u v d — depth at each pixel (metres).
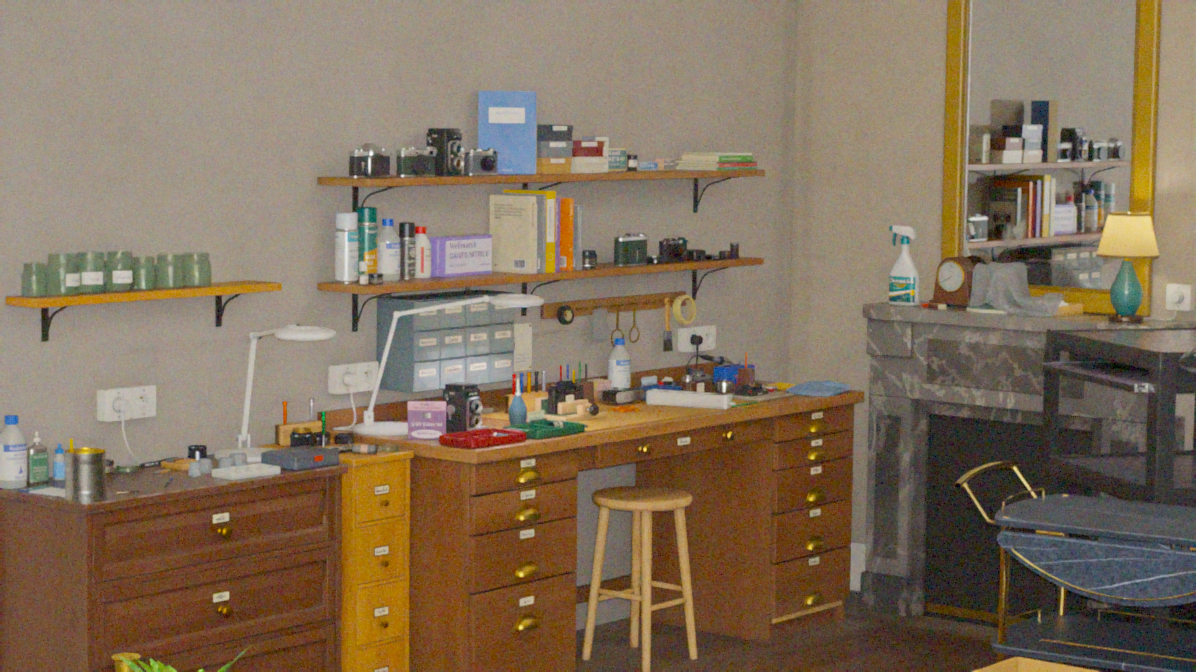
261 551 6.131
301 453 6.271
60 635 5.775
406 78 6.966
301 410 6.734
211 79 6.391
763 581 7.594
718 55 8.128
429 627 6.575
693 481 7.748
